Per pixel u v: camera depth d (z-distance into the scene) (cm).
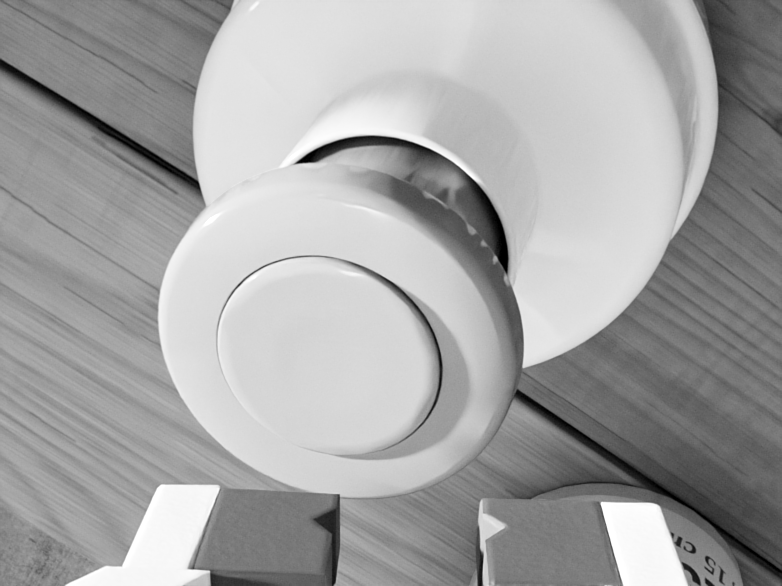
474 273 19.9
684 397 37.6
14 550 163.4
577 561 9.6
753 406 37.4
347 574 44.7
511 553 9.7
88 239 37.7
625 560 9.6
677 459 39.1
